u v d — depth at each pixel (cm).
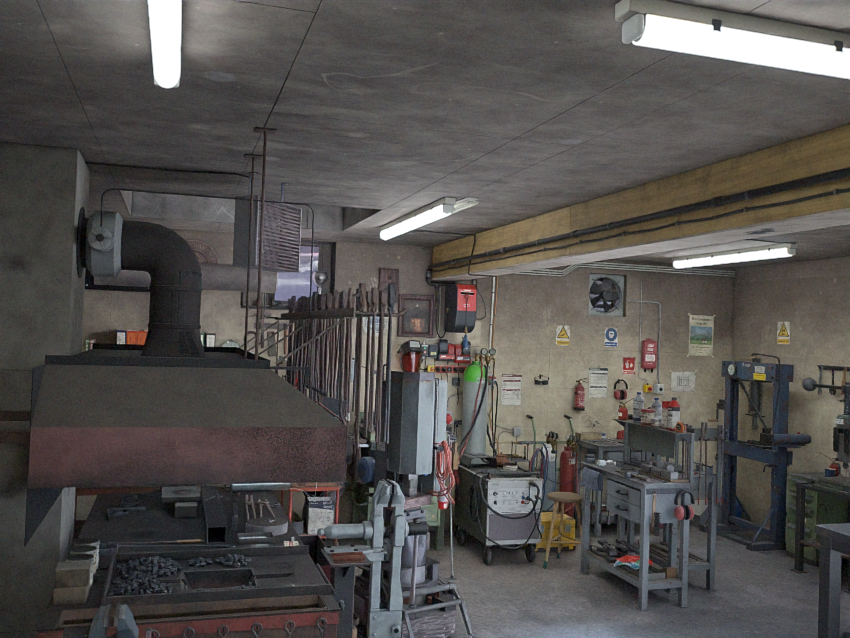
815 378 736.8
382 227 612.6
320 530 382.4
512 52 226.4
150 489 608.8
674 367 827.0
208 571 343.6
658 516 545.0
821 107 268.1
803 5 188.0
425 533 396.3
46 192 370.8
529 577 614.1
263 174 325.4
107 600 294.5
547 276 785.9
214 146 360.0
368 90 267.3
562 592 580.9
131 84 270.1
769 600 579.7
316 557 454.0
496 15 200.5
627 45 217.8
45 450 273.6
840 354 710.3
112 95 284.1
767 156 326.3
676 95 260.6
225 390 305.4
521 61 233.5
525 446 740.9
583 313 797.0
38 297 369.3
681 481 558.7
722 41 192.3
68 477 275.7
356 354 397.4
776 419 727.3
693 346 833.8
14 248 366.6
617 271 808.7
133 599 297.1
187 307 404.1
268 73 253.1
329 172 410.7
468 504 660.2
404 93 269.2
